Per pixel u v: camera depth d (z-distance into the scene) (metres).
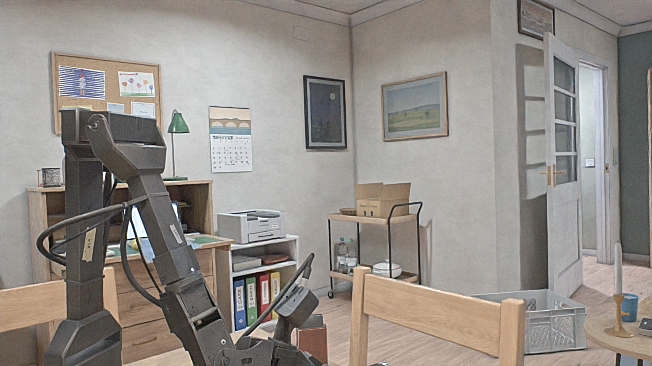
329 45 4.019
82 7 2.724
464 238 3.386
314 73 3.907
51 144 2.619
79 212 0.548
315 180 3.915
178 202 3.013
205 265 2.753
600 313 3.261
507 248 3.294
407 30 3.693
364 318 1.025
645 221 4.756
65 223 0.500
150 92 2.980
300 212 3.809
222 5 3.335
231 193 3.385
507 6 3.296
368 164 4.101
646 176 4.730
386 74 3.887
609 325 1.633
